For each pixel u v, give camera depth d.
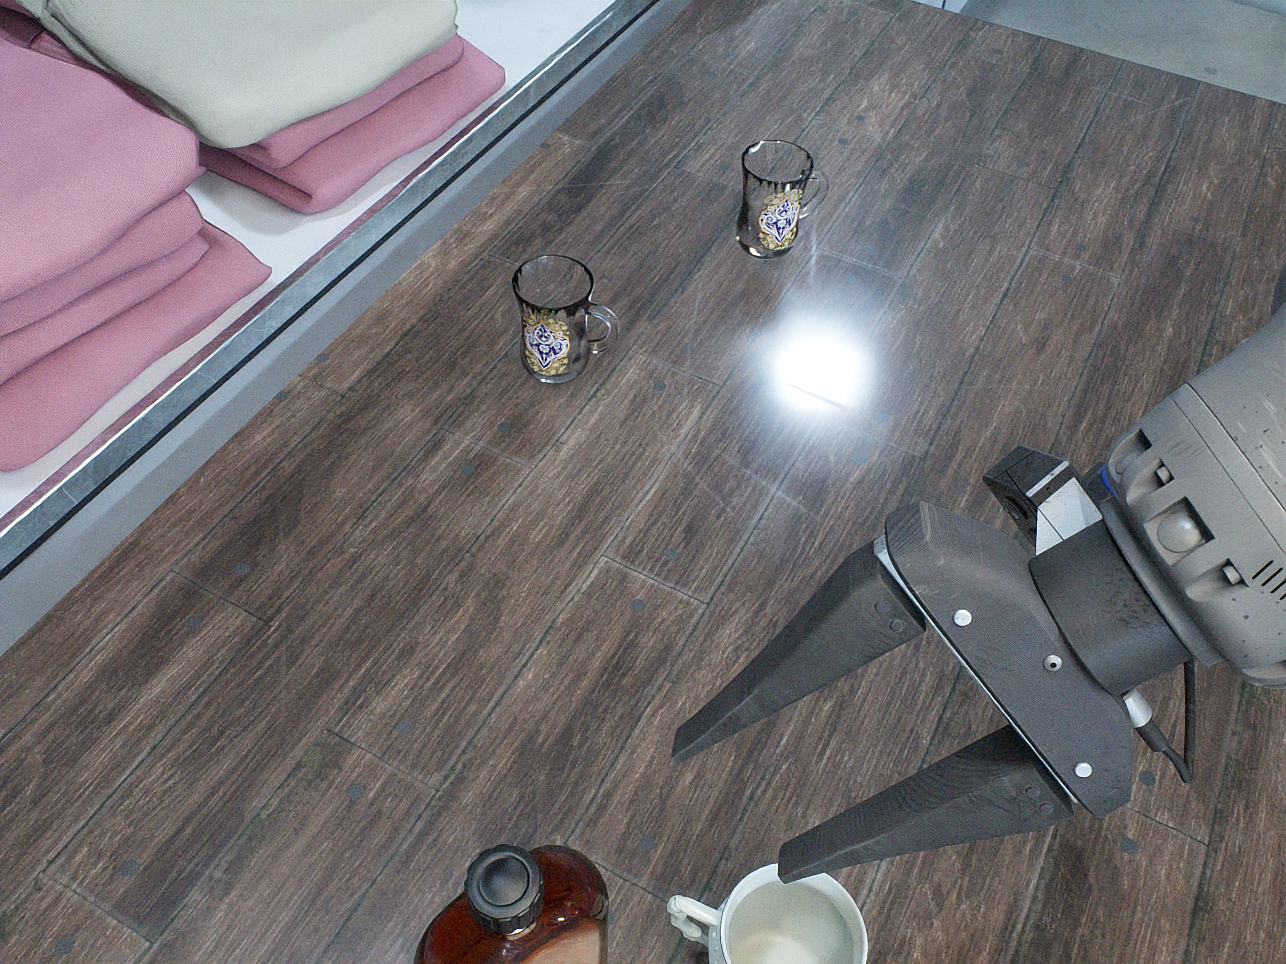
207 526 0.823
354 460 0.867
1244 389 0.335
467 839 0.679
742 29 1.296
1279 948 0.652
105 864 0.664
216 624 0.770
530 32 1.261
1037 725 0.381
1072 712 0.377
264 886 0.658
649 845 0.680
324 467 0.862
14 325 0.785
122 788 0.694
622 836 0.683
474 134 1.134
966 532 0.382
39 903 0.648
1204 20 3.124
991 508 0.855
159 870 0.662
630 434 0.892
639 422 0.901
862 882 0.670
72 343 0.861
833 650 0.392
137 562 0.801
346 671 0.750
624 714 0.736
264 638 0.764
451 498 0.846
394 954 0.636
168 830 0.678
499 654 0.762
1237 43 3.049
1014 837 0.690
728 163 1.129
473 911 0.448
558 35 1.258
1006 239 1.064
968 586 0.365
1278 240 1.074
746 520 0.841
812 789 0.706
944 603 0.368
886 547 0.383
